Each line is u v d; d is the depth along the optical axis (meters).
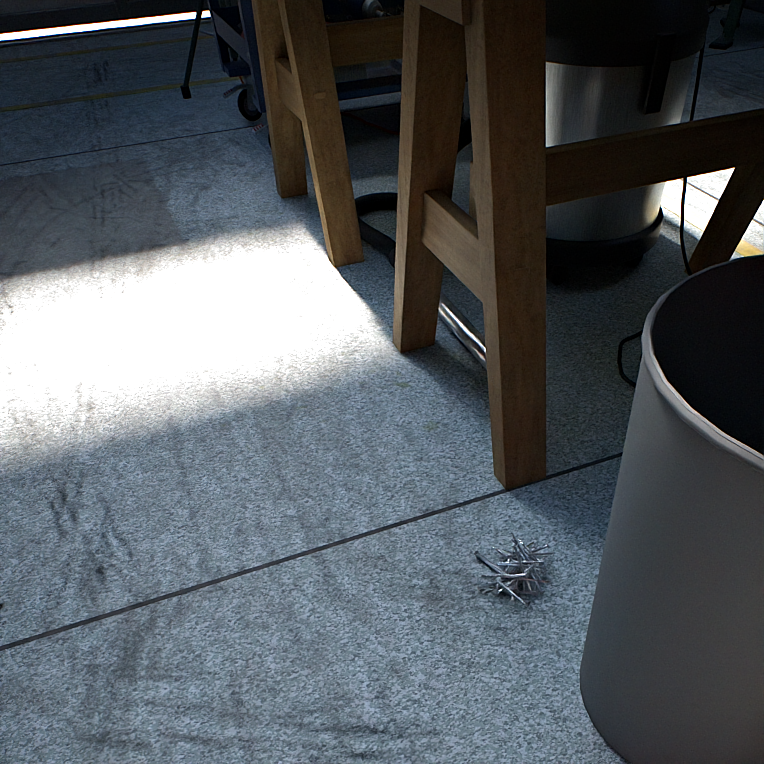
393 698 0.729
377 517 0.905
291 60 1.162
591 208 1.161
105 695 0.738
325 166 1.252
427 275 1.030
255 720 0.715
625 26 0.966
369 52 1.283
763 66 2.185
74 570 0.855
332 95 1.194
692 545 0.421
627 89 1.026
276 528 0.896
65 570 0.855
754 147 0.920
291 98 1.311
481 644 0.772
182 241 1.447
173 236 1.463
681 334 0.500
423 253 0.990
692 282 0.469
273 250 1.412
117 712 0.724
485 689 0.734
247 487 0.948
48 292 1.315
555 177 0.838
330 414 1.051
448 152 0.865
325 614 0.803
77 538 0.890
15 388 1.111
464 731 0.703
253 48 1.524
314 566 0.852
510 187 0.704
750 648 0.449
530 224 0.735
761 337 0.534
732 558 0.402
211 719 0.717
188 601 0.819
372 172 1.674
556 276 1.278
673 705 0.551
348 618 0.799
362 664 0.758
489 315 0.799
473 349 1.118
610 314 1.226
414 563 0.852
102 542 0.885
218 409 1.065
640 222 1.211
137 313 1.258
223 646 0.777
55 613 0.811
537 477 0.943
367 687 0.739
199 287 1.317
